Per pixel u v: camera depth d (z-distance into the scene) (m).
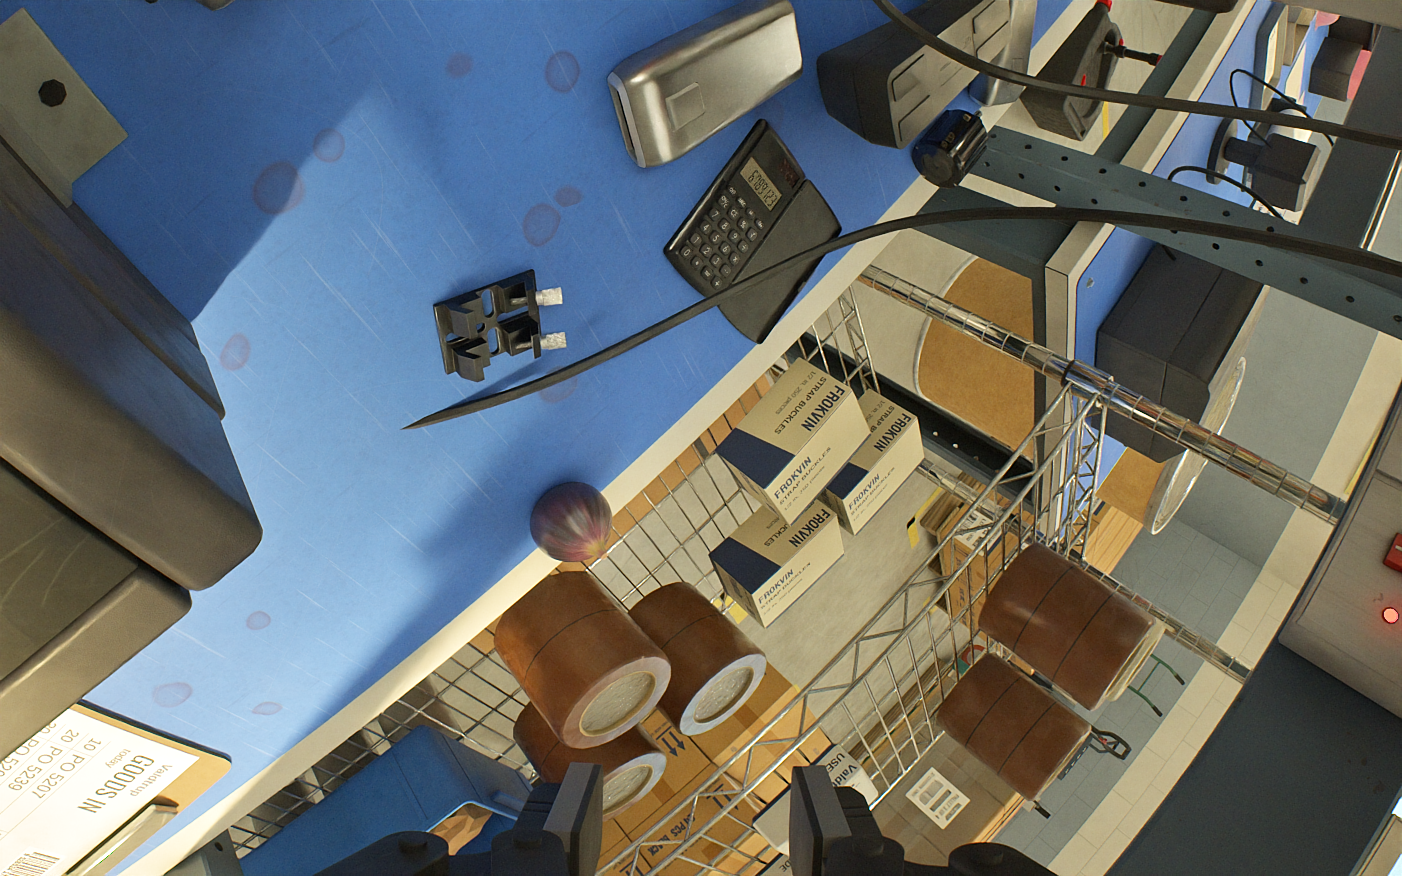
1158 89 0.960
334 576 0.463
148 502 0.208
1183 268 0.905
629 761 0.869
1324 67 1.294
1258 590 4.592
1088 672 0.594
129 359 0.238
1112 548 2.983
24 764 0.393
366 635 0.493
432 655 0.534
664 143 0.437
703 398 0.576
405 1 0.369
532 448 0.505
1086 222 0.843
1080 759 4.533
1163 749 4.253
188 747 0.450
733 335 0.566
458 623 0.534
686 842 0.558
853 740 3.815
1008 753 0.701
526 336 0.458
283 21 0.344
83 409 0.192
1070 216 0.395
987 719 0.733
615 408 0.530
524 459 0.505
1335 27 1.333
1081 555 0.903
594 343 0.500
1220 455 0.560
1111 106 2.745
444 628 0.529
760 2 0.451
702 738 2.140
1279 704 0.262
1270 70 1.068
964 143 0.573
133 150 0.330
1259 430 4.077
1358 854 0.200
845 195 0.578
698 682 0.885
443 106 0.397
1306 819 0.223
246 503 0.237
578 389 0.507
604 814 0.900
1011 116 2.328
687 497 2.098
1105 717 4.643
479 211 0.427
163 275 0.355
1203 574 4.930
